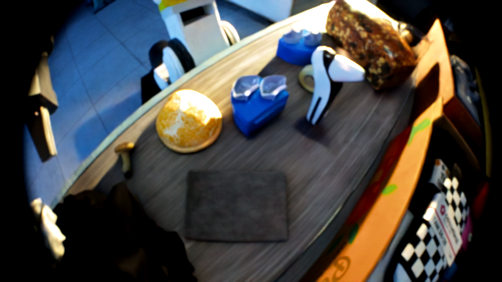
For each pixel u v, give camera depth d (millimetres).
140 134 346
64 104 1094
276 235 287
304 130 372
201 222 286
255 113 321
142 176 317
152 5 1604
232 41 508
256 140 357
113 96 1137
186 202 296
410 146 256
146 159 329
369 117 398
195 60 470
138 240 260
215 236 280
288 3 1155
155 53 841
